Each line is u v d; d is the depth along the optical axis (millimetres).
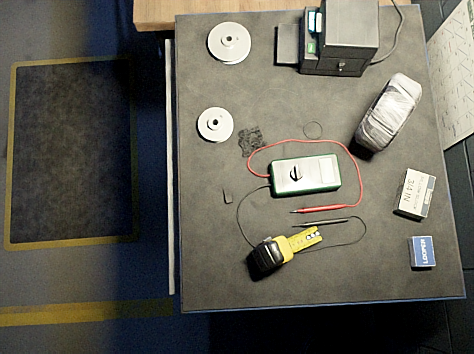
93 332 1812
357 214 916
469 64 888
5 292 1844
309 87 978
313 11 933
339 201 922
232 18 1015
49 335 1808
